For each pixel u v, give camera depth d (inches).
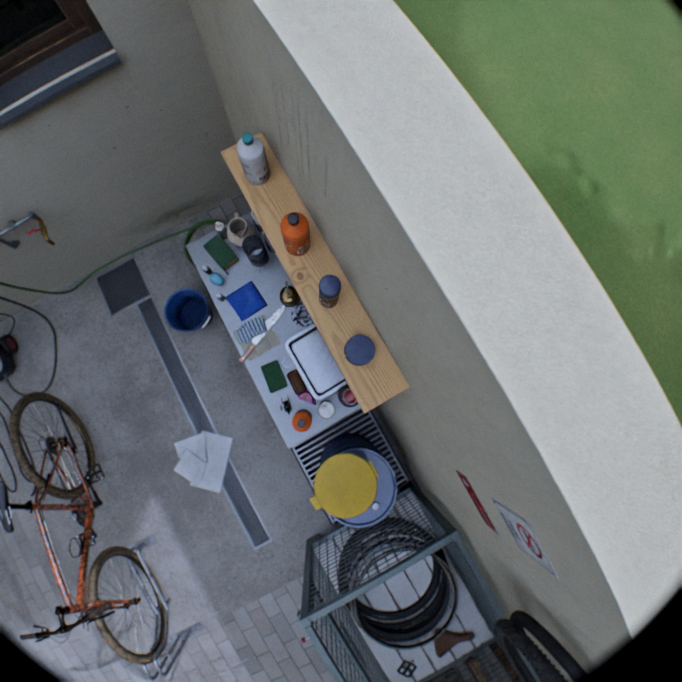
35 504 74.86
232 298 78.73
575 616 30.65
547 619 40.88
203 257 80.69
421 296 29.67
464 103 28.14
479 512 47.77
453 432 41.04
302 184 49.36
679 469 22.98
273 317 77.85
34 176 72.63
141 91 69.22
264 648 94.87
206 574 98.62
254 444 105.48
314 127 33.14
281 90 36.58
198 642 94.95
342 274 53.13
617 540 22.17
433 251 25.87
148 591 97.43
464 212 26.42
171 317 105.21
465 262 25.73
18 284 100.69
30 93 57.92
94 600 74.18
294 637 95.55
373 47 29.11
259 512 102.00
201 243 81.29
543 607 40.14
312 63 28.78
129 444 105.23
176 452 104.93
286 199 55.25
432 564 94.87
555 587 32.65
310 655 94.55
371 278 40.85
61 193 80.97
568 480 22.99
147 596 93.14
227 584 98.15
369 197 29.39
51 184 77.07
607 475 23.01
